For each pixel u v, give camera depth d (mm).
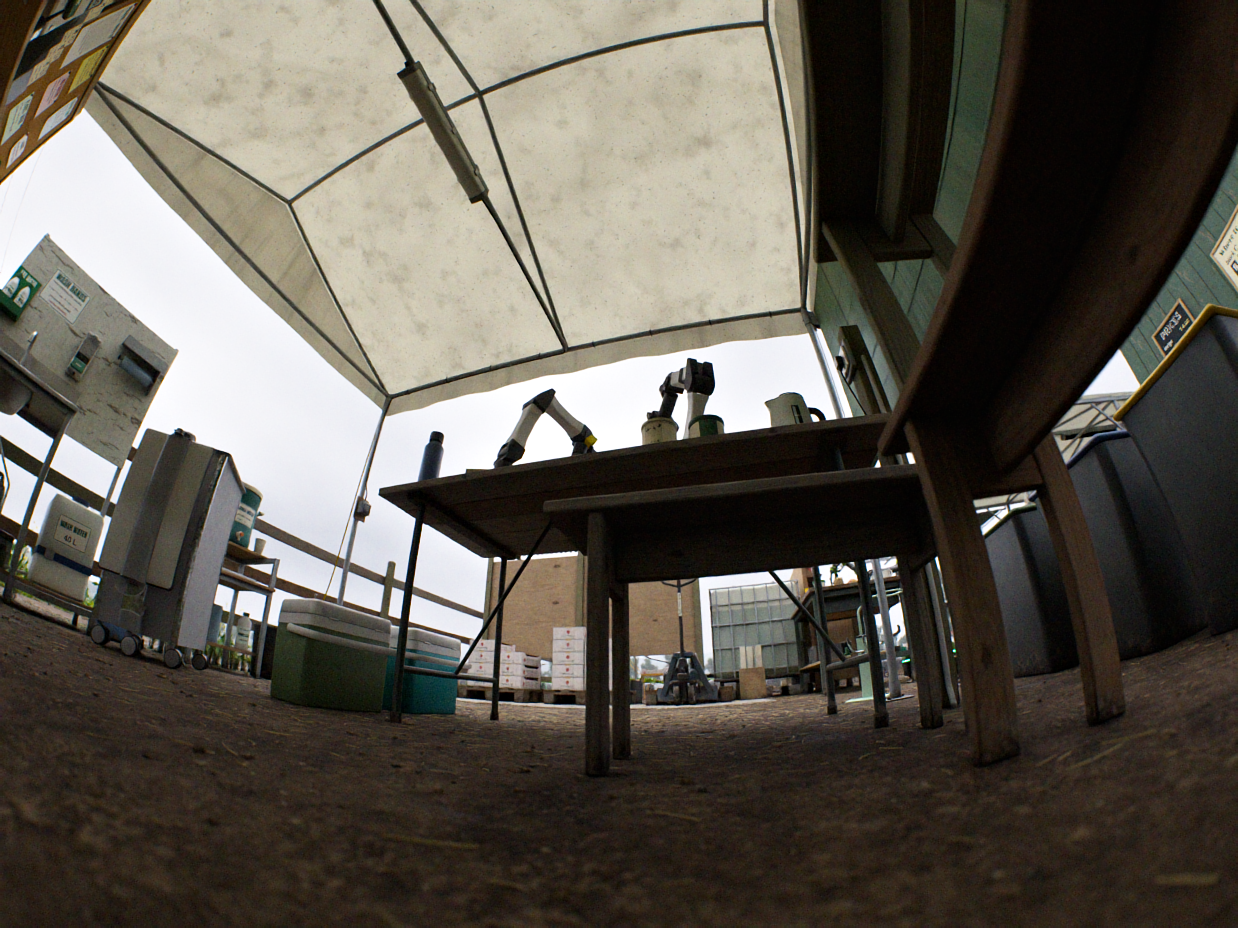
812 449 1133
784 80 1494
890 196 549
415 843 242
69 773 107
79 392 1174
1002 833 160
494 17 1209
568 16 1259
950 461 448
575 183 1948
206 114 1103
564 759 716
